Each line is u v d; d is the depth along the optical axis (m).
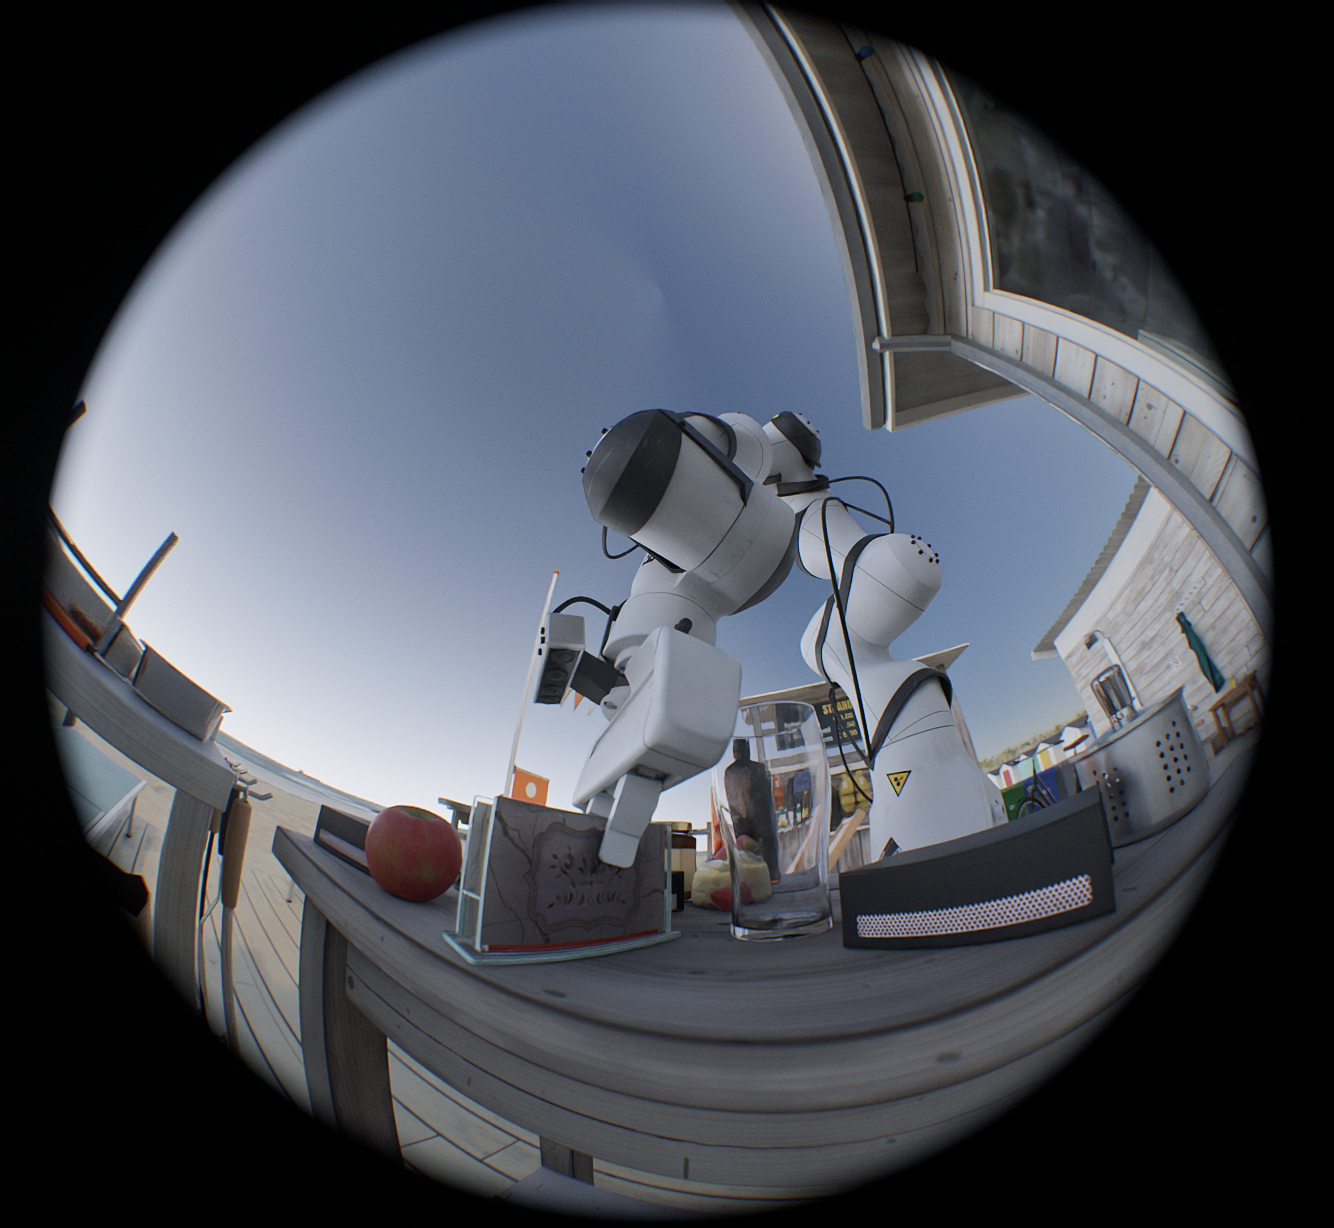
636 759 0.151
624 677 0.266
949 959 0.054
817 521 0.491
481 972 0.075
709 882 0.267
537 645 4.787
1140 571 1.469
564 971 0.093
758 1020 0.054
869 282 0.705
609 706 0.244
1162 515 1.007
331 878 0.114
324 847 0.171
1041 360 0.443
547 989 0.074
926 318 0.843
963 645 2.331
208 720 0.195
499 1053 0.072
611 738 0.216
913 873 0.092
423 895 0.141
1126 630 1.767
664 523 0.238
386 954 0.079
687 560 0.260
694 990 0.081
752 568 0.248
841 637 0.417
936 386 1.091
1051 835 0.051
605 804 0.219
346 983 0.099
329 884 0.110
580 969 0.098
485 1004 0.063
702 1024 0.055
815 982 0.073
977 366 0.973
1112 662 2.008
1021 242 0.434
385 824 0.151
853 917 0.104
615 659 0.272
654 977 0.094
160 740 0.076
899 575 0.336
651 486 0.223
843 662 0.398
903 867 0.097
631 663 0.209
